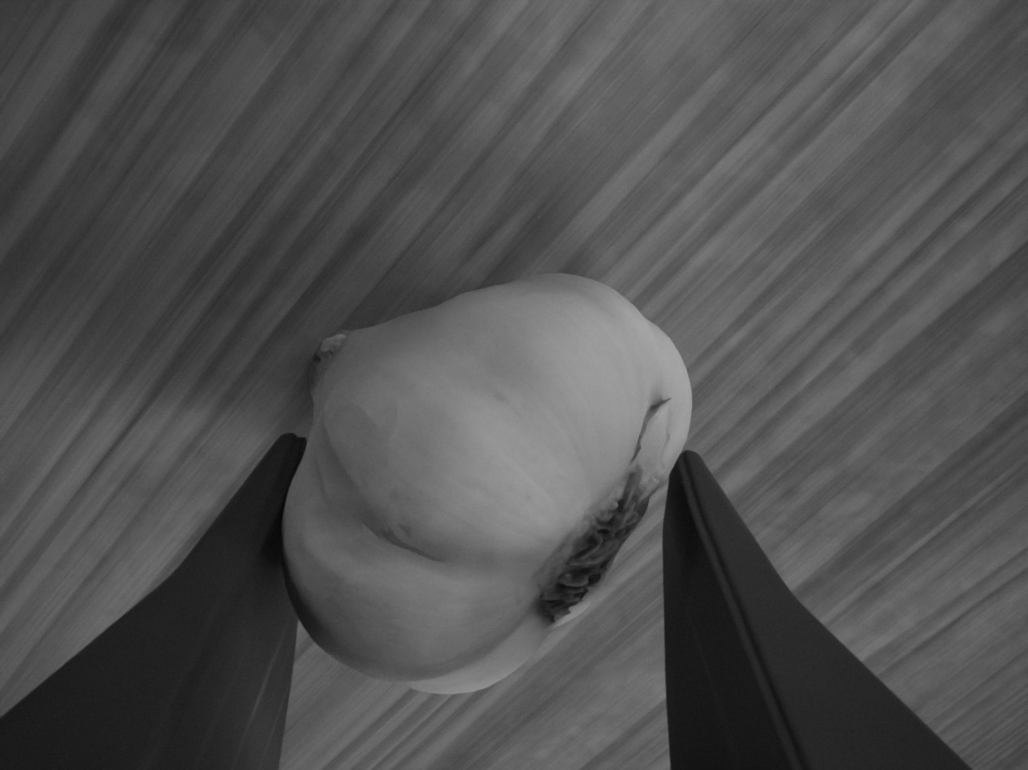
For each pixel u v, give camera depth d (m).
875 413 0.152
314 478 0.102
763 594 0.100
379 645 0.099
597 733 0.185
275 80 0.107
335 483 0.098
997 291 0.143
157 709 0.083
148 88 0.104
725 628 0.100
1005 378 0.154
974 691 0.203
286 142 0.111
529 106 0.114
